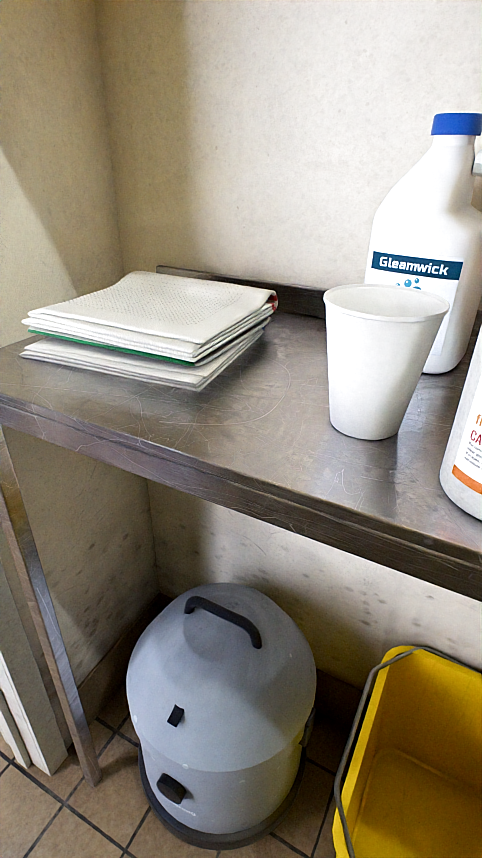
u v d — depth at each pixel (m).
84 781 1.002
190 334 0.474
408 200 0.454
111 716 1.117
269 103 0.595
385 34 0.510
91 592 0.984
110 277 0.801
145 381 0.485
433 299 0.376
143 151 0.706
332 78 0.551
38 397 0.452
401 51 0.510
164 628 0.822
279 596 1.021
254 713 0.732
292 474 0.351
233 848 0.865
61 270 0.708
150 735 0.756
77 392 0.462
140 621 1.183
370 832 0.866
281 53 0.564
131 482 1.009
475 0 0.465
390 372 0.351
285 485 0.340
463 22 0.476
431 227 0.445
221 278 0.725
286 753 0.770
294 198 0.632
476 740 0.873
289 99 0.582
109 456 0.421
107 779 1.006
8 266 0.631
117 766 1.028
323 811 0.963
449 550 0.296
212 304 0.574
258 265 0.700
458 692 0.849
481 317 0.577
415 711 0.917
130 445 0.399
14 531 0.619
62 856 0.896
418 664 0.868
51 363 0.523
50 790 0.987
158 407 0.438
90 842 0.915
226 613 0.779
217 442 0.388
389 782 0.934
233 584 0.913
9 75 0.569
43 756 0.964
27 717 0.889
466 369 0.526
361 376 0.359
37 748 0.952
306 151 0.599
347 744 0.721
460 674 0.831
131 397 0.455
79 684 1.030
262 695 0.739
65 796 0.979
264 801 0.835
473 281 0.463
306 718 0.790
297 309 0.688
